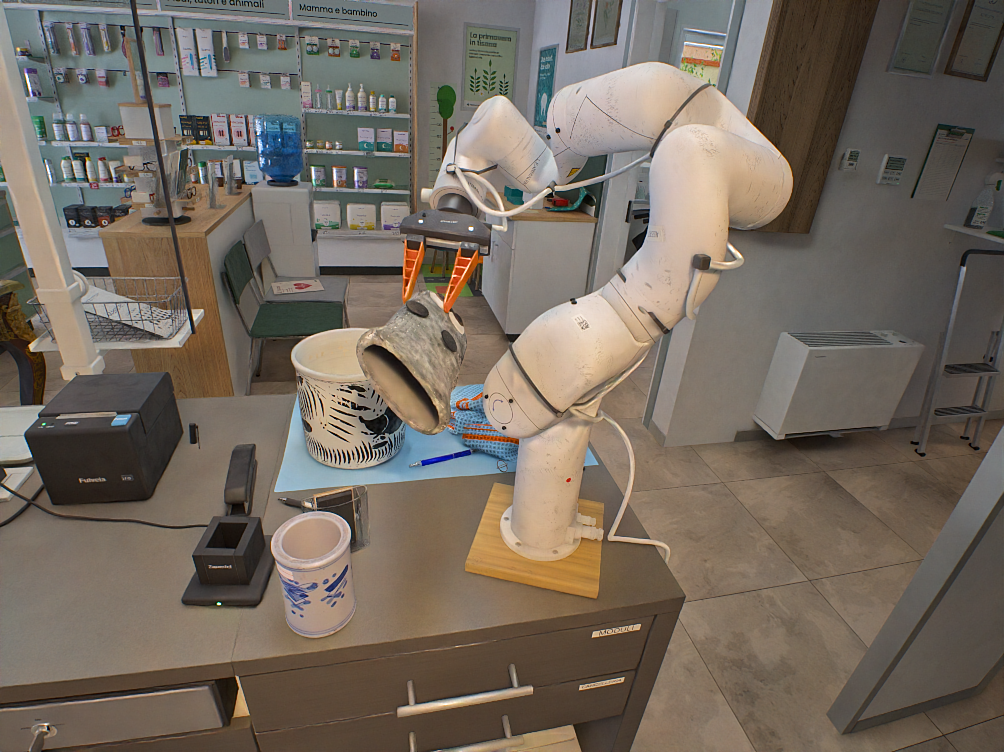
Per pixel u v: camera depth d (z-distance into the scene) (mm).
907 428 3104
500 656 722
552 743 1082
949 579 1180
